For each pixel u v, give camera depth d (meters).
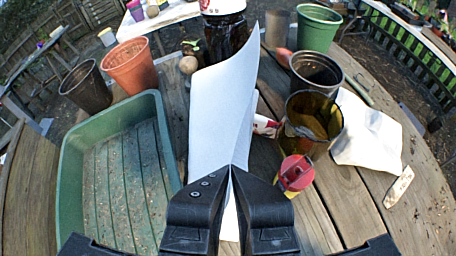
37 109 1.866
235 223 0.168
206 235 0.062
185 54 0.330
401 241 0.147
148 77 0.321
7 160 0.548
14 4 1.783
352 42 1.755
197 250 0.055
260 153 0.260
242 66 0.223
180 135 0.292
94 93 0.301
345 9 1.400
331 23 0.255
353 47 1.693
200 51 0.329
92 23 3.213
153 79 0.339
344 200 0.204
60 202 0.188
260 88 0.331
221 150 0.243
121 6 3.284
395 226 0.163
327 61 0.247
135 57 0.266
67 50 3.068
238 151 0.161
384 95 0.293
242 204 0.083
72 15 2.799
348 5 1.471
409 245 0.139
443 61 0.517
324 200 0.212
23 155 0.705
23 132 0.745
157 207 0.229
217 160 0.239
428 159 0.200
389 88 1.301
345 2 1.349
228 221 0.161
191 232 0.063
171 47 1.965
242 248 0.087
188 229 0.064
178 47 1.936
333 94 0.306
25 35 2.263
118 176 0.257
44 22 2.401
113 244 0.196
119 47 0.311
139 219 0.220
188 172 0.234
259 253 0.054
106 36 2.267
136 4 0.718
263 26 2.029
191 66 0.293
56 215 0.172
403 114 0.262
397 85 1.314
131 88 0.313
